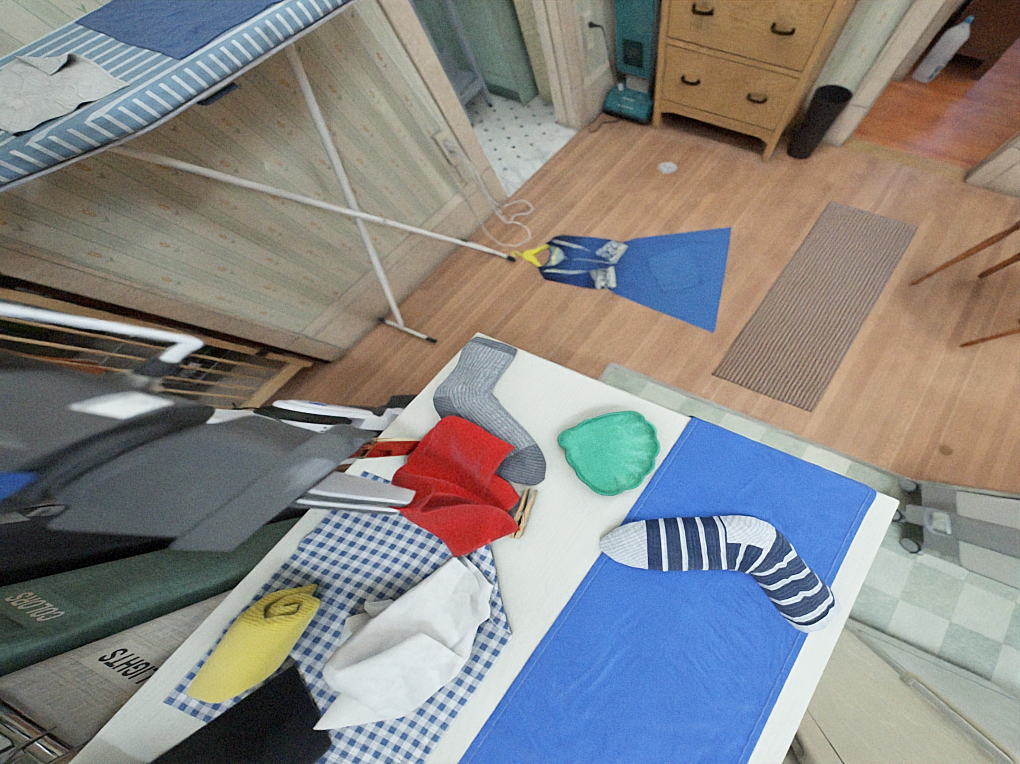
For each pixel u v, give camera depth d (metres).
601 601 0.263
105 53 0.480
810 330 1.293
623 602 0.263
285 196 0.721
